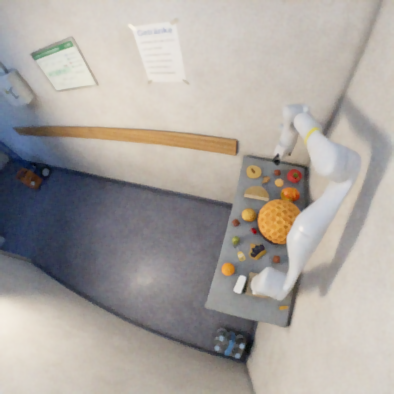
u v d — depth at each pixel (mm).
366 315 312
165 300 1650
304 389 409
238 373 1054
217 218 1951
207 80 822
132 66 839
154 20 606
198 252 1821
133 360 882
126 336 1199
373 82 417
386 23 309
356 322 337
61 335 805
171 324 1542
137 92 994
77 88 1037
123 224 2066
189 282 1701
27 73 979
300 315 679
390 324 235
